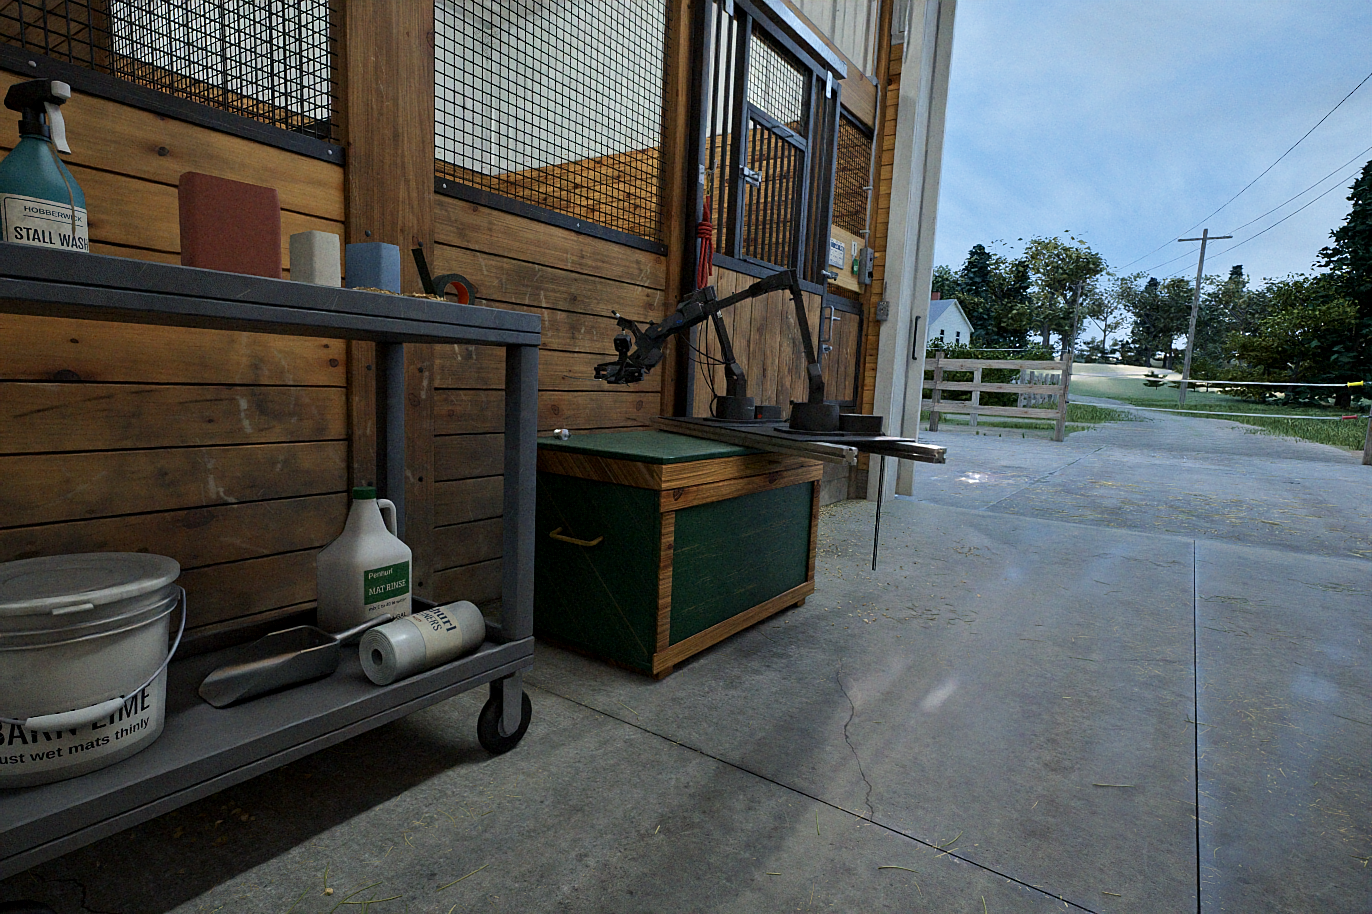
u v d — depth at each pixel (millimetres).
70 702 912
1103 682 1871
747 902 1023
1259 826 1275
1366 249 38697
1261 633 2337
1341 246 41390
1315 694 1868
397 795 1238
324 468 1791
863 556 3115
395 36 1803
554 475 1854
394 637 1214
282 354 1681
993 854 1157
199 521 1578
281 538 1725
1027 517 4288
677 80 2737
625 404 2717
